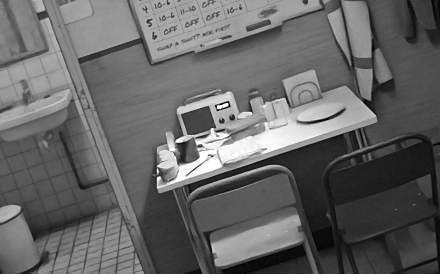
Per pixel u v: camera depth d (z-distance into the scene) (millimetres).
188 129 4004
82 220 5885
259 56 4055
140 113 4088
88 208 5917
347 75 4103
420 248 3993
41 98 5665
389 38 4071
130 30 3989
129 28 3987
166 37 3992
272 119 3953
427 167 3095
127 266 4889
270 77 4083
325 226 4285
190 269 4298
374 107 4150
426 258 3885
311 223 4277
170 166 3564
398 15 4046
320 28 4040
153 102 4079
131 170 4154
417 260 3895
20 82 5588
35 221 5917
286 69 4078
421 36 4078
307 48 4059
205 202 3227
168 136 3972
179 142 3708
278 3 3985
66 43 3974
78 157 5824
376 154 4209
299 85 4007
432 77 4131
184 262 4287
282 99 3931
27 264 5245
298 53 4063
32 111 5340
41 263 5334
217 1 3966
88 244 5423
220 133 4009
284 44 4048
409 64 4108
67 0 3936
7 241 5183
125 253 5082
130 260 4958
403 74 4118
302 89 4013
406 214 3257
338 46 4066
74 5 3943
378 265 3969
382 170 3065
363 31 3909
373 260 4033
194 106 3983
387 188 3083
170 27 3982
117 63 4023
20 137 5394
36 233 5939
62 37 3964
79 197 5893
